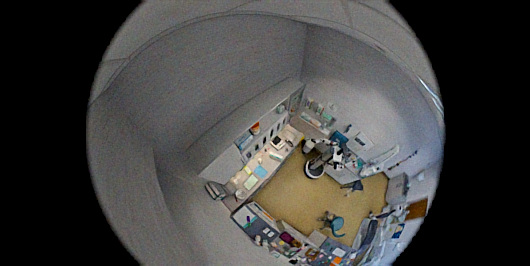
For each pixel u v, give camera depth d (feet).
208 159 2.469
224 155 2.711
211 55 1.741
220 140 2.786
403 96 1.366
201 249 1.027
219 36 1.516
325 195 6.960
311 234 5.077
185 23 0.670
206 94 2.320
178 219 1.334
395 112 2.120
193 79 1.795
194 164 2.378
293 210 6.599
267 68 3.389
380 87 2.352
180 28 0.752
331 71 4.016
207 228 1.958
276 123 4.261
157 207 0.641
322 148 8.447
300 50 4.003
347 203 6.105
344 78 3.714
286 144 6.655
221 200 4.784
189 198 2.525
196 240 1.194
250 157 4.267
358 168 5.212
